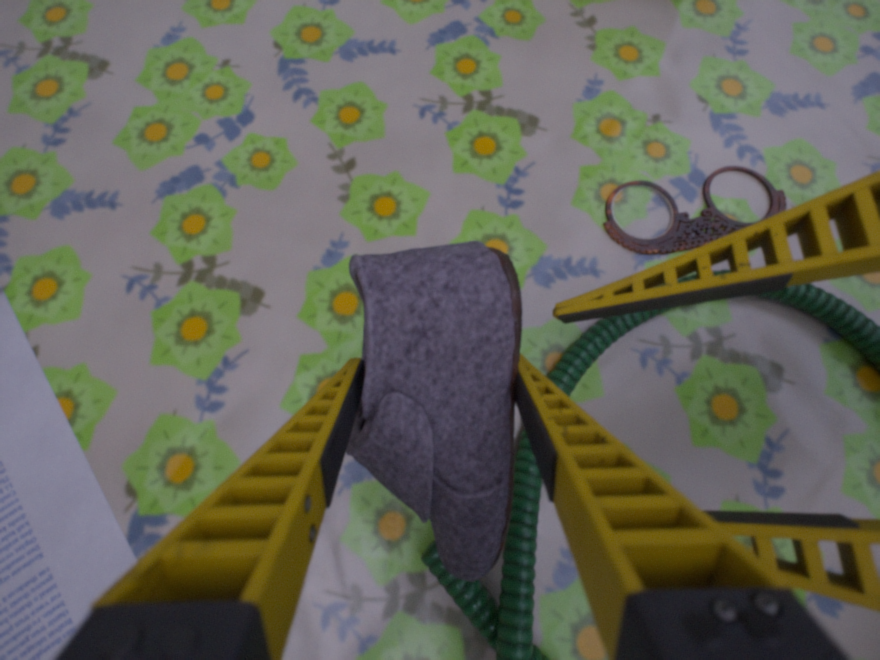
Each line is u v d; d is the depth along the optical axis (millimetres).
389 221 271
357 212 272
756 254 267
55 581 211
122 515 220
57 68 302
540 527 221
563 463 94
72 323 249
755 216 275
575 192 278
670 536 73
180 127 289
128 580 67
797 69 311
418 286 132
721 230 269
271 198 274
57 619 206
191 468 227
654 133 293
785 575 100
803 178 284
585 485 86
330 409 119
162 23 315
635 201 277
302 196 275
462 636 207
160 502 222
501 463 143
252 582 66
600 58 311
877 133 295
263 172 280
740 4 328
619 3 327
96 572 212
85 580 211
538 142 289
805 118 298
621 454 96
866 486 229
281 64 306
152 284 256
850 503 226
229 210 271
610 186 280
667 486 85
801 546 101
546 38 316
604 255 266
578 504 84
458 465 141
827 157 289
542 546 218
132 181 276
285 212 271
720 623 59
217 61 306
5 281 256
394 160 284
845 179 284
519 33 317
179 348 245
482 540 148
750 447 234
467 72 306
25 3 319
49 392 237
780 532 102
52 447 229
